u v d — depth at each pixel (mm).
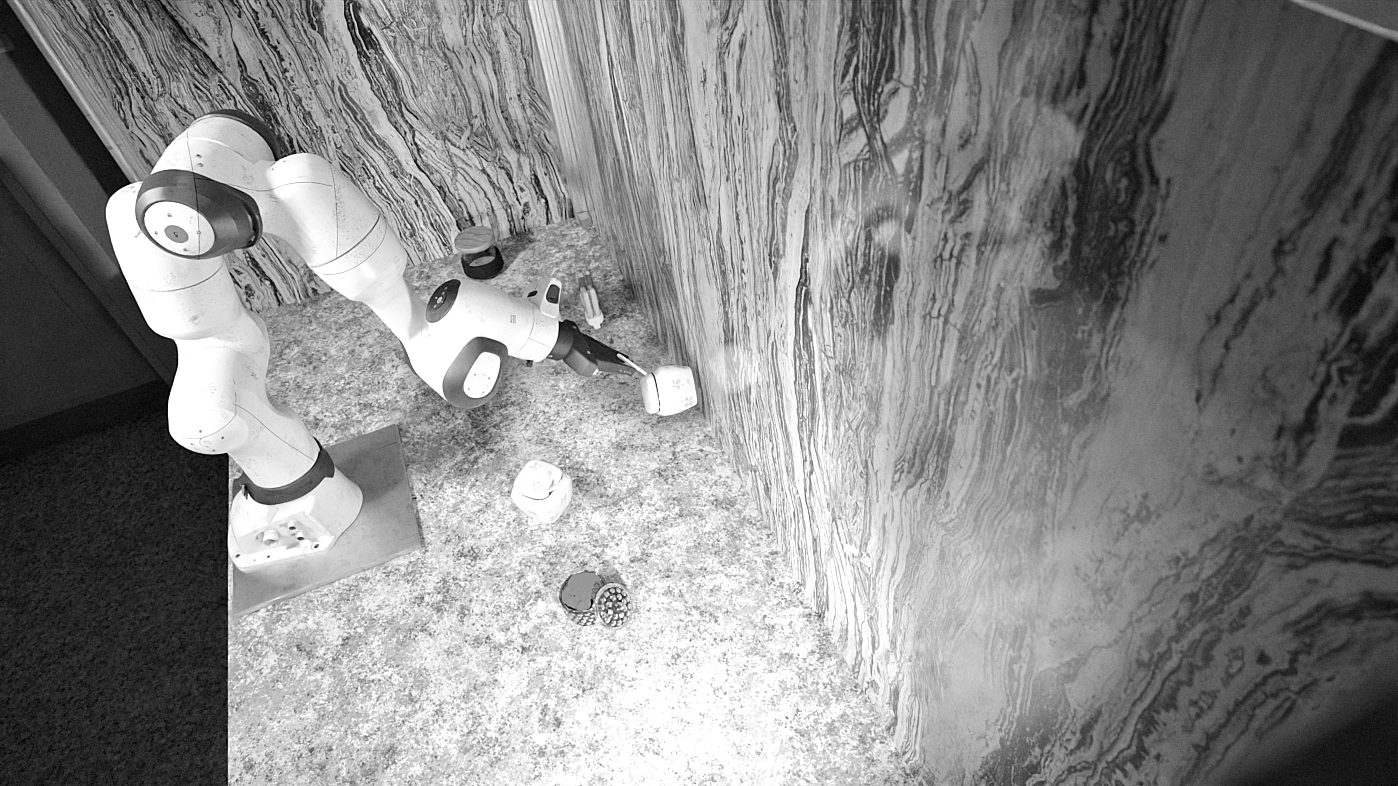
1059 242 432
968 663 736
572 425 1480
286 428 1183
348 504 1339
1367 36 259
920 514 725
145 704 1954
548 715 1107
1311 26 274
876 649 982
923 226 555
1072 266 429
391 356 1648
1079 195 406
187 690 1972
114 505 2404
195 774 1827
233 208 861
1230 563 394
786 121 705
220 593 2162
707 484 1365
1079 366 452
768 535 1286
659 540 1294
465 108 1671
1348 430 312
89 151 1993
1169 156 347
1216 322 354
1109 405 439
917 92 507
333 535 1317
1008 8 407
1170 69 332
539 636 1191
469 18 1558
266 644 1211
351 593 1264
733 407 1241
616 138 1364
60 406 2514
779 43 665
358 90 1562
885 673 981
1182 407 390
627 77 1159
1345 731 72
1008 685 674
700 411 1482
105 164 2027
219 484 2433
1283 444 343
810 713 1084
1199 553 412
